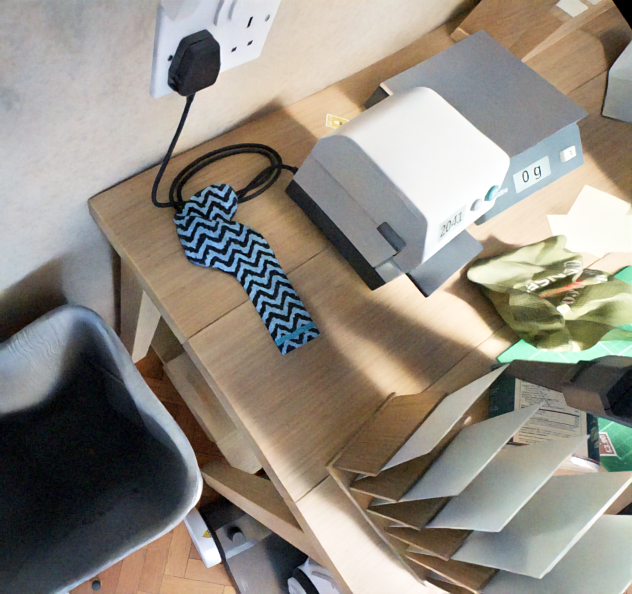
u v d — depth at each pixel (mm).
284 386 371
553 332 339
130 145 375
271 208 421
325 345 381
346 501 342
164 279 398
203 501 1179
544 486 252
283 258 405
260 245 397
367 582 323
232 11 261
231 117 425
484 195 308
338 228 383
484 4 458
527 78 419
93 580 1113
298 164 438
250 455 1022
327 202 372
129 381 462
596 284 352
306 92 460
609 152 444
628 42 490
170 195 417
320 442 357
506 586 246
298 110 461
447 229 303
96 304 802
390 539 325
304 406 366
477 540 255
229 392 370
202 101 367
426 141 301
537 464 227
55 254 503
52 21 208
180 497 457
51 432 1179
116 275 714
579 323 355
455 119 307
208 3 247
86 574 409
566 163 415
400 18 425
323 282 398
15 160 304
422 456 291
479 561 237
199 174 431
